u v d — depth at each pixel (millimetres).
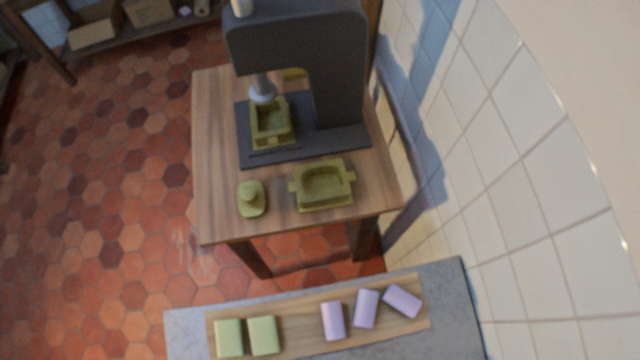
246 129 786
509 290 547
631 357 272
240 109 819
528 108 424
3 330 1403
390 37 921
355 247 1212
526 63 404
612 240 305
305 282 1539
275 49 523
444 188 778
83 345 1402
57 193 1733
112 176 1769
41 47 1658
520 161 470
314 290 710
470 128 604
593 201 330
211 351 649
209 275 1554
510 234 527
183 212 1679
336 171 734
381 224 1516
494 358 618
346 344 654
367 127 807
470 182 645
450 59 618
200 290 1526
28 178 1780
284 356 646
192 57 2103
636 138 254
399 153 1075
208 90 862
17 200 1720
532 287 476
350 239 1452
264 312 681
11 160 1839
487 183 580
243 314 680
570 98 338
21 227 1649
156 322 1462
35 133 1919
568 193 373
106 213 1681
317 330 666
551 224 416
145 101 1970
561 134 369
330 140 780
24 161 1831
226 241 714
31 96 2059
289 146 766
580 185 349
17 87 2113
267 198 740
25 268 1551
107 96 2005
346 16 483
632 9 218
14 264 1558
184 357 653
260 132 782
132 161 1803
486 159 569
